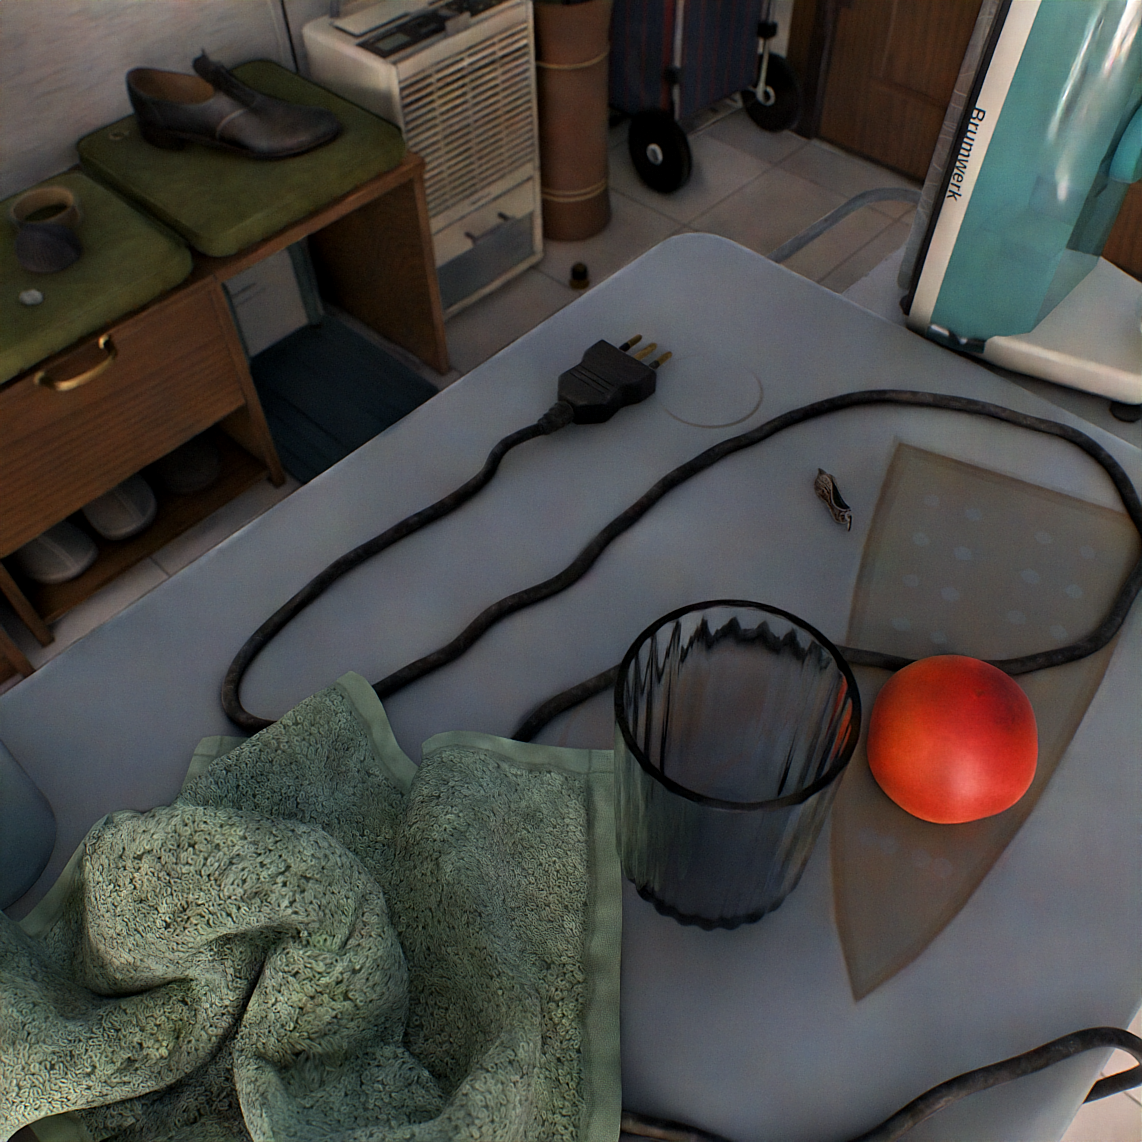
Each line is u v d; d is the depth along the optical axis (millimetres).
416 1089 289
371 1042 295
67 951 336
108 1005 309
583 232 2070
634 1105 312
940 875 353
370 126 1500
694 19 1999
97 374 1264
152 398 1415
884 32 2025
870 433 483
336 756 360
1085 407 512
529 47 1704
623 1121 304
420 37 1578
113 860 294
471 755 356
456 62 1624
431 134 1651
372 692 372
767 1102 312
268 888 281
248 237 1384
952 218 484
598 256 2057
